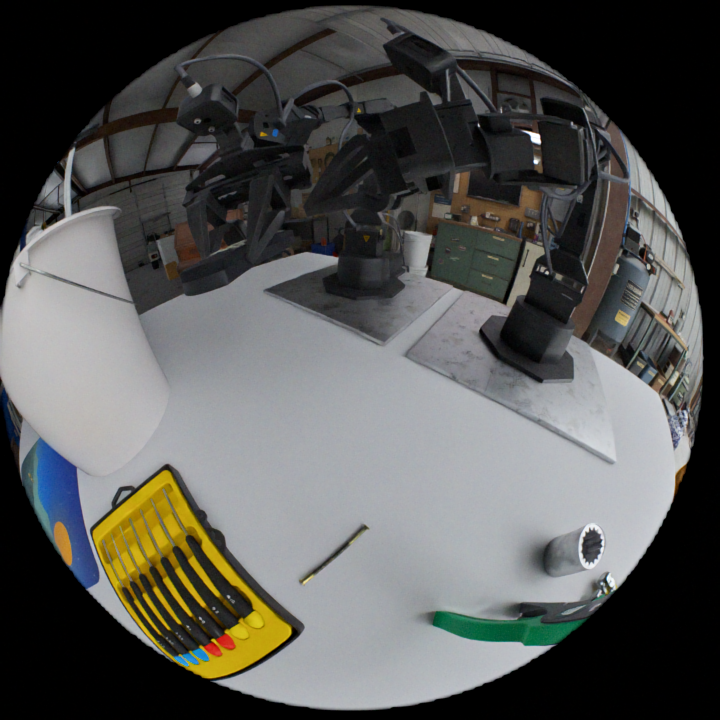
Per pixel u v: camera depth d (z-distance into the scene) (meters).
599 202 0.940
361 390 0.281
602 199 0.936
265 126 0.164
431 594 0.106
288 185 0.179
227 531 0.142
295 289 0.524
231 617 0.074
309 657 0.062
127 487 0.134
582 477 0.155
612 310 1.379
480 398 0.267
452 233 2.382
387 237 2.973
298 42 0.840
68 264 0.075
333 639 0.078
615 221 0.872
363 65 1.508
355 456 0.210
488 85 1.089
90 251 0.098
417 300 0.479
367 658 0.063
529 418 0.235
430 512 0.163
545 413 0.228
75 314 0.095
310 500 0.174
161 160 3.975
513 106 1.026
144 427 0.192
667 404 0.809
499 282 2.300
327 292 0.500
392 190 0.110
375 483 0.188
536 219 1.906
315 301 0.467
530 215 1.903
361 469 0.199
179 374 0.296
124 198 4.145
